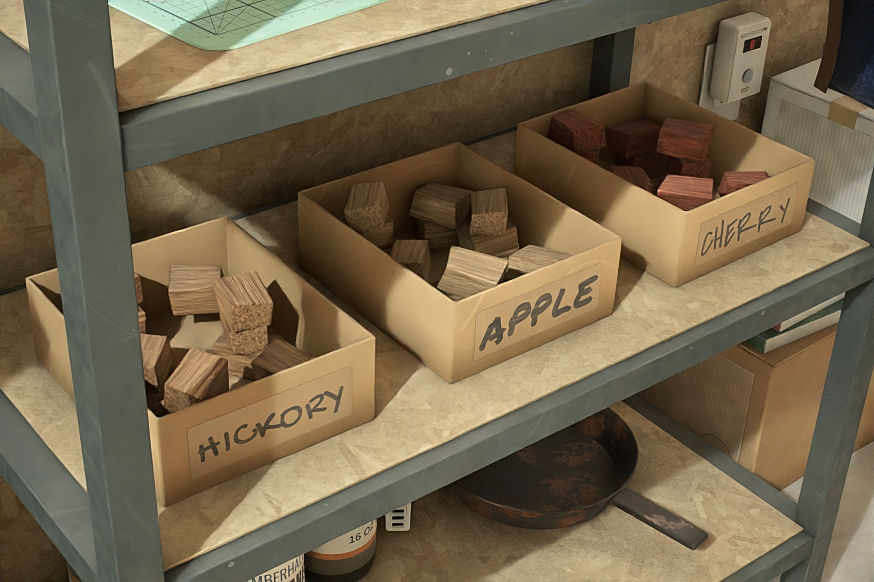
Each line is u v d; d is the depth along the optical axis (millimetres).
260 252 1249
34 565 1541
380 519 1659
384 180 1394
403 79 925
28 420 1157
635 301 1345
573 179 1436
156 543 970
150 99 828
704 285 1374
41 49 766
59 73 762
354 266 1289
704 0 1084
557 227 1346
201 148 847
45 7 742
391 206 1417
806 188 1442
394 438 1152
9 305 1303
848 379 1541
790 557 1645
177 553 1027
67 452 1122
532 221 1375
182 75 859
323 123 1518
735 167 1517
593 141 1477
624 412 1855
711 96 1909
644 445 1796
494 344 1230
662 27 1802
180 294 1229
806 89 1895
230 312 1165
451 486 1700
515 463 1749
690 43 1852
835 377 1555
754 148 1487
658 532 1655
